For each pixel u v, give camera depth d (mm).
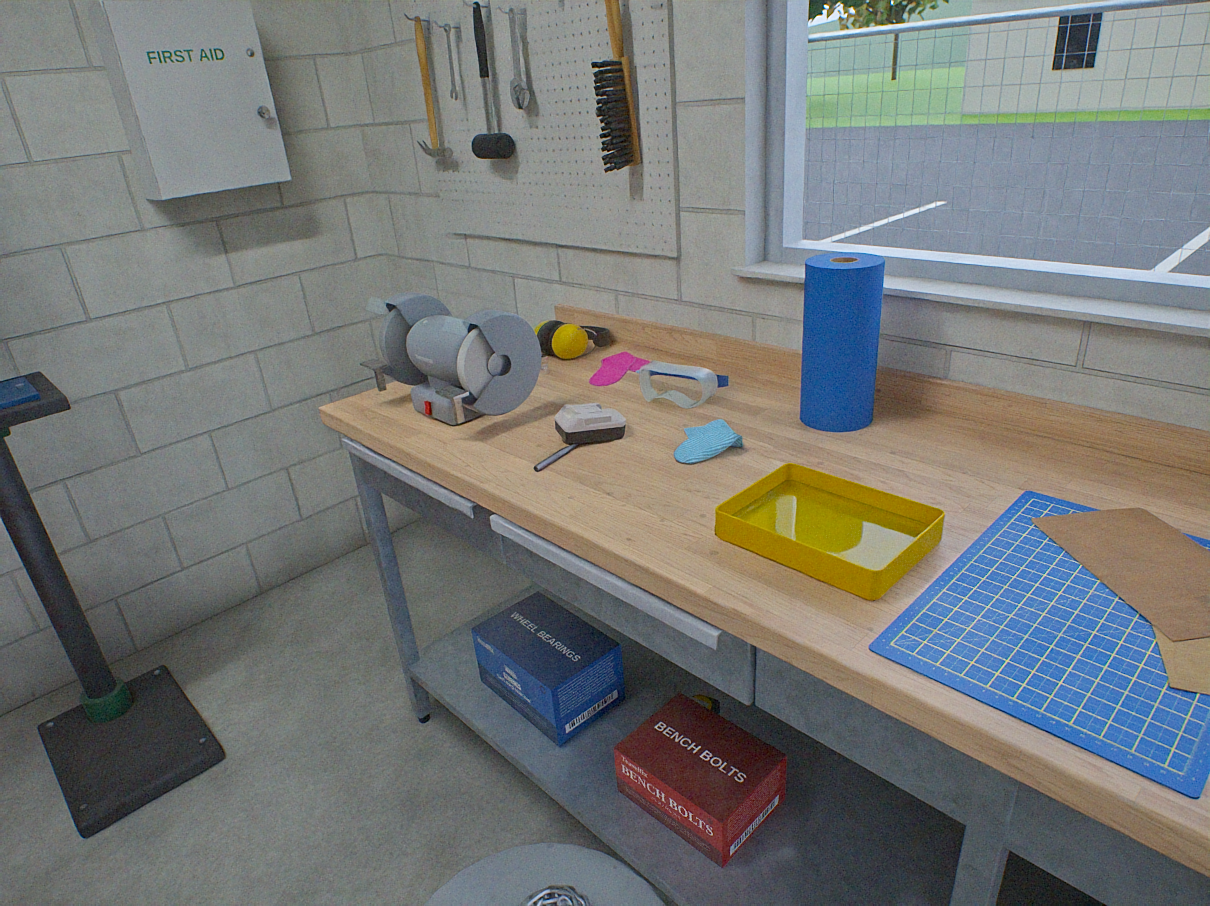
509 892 908
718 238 1588
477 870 938
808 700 927
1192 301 1097
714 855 1368
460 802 1788
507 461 1324
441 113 2083
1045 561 935
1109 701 726
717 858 1365
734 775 1402
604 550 1056
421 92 2140
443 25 1946
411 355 1507
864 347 1256
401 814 1770
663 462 1271
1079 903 1251
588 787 1552
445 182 2184
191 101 1973
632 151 1623
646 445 1336
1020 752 690
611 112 1552
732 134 1475
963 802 810
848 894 1303
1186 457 1100
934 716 747
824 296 1231
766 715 1687
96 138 1975
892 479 1156
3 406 1497
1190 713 704
